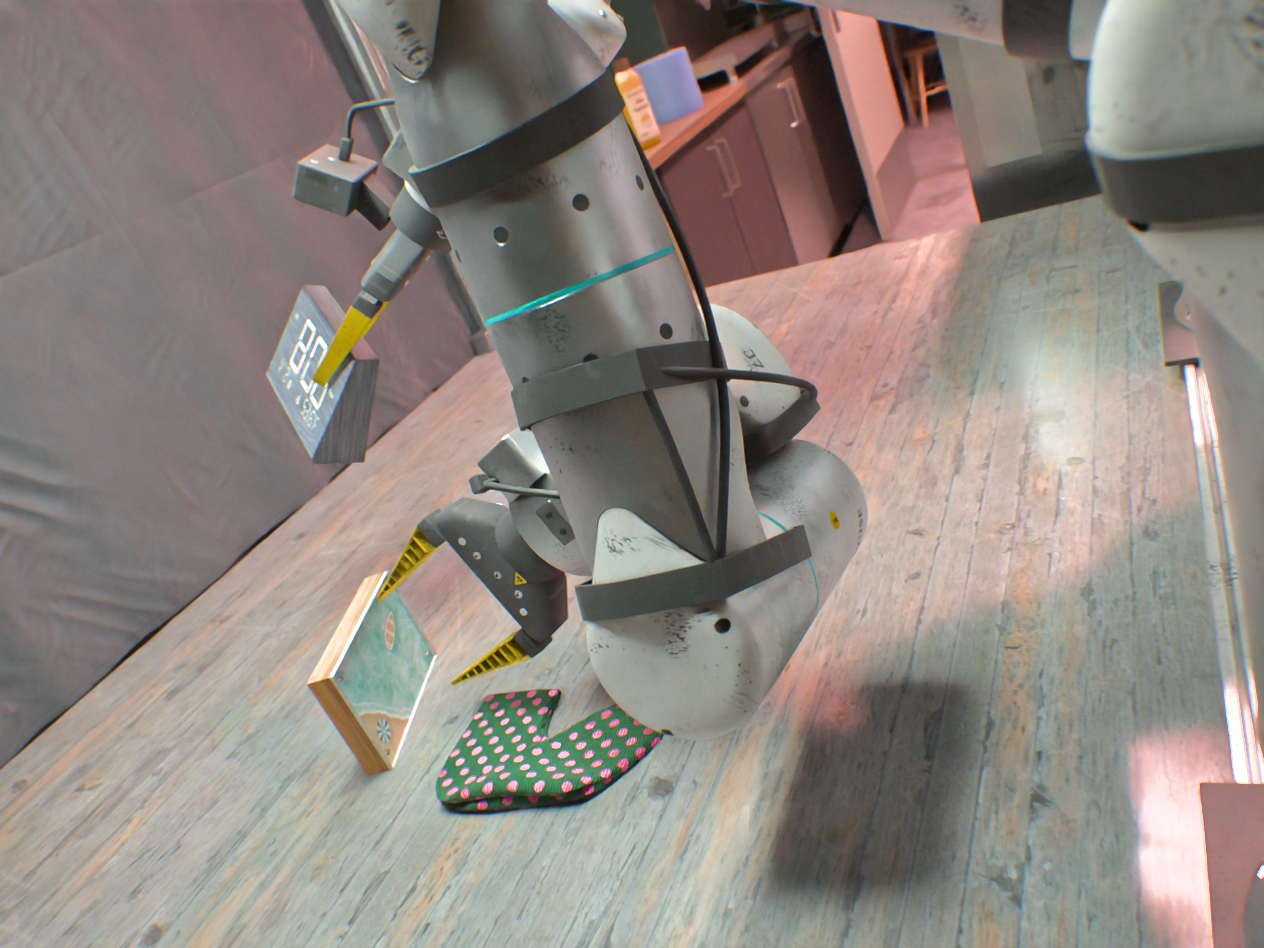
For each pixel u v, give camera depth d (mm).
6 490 1109
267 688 998
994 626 694
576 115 448
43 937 773
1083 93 1447
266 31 1507
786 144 3926
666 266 482
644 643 496
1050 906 499
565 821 677
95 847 858
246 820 812
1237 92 212
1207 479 718
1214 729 555
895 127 4813
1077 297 1118
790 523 554
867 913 533
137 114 1301
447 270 1803
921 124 6278
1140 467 795
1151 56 220
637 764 702
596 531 500
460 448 1420
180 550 1276
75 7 1245
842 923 533
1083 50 336
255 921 702
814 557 554
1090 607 676
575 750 727
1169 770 543
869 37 4596
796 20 4566
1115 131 235
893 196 4548
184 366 1318
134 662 1173
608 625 502
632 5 3660
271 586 1226
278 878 734
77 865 843
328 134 1590
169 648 1172
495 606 977
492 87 440
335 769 830
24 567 1113
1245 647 572
